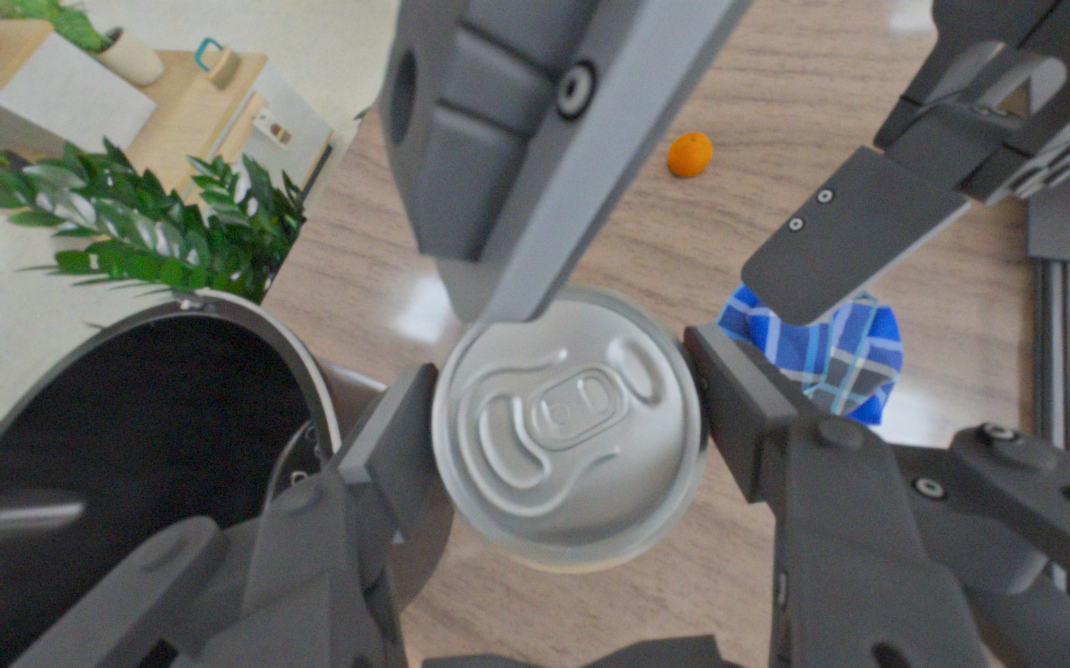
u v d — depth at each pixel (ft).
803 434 0.180
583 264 1.710
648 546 0.252
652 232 1.687
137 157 4.622
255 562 0.165
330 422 0.771
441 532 1.322
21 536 1.047
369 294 1.915
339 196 2.185
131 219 2.638
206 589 0.175
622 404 0.260
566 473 0.257
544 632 1.296
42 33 3.940
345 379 1.082
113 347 1.048
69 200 2.383
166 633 0.173
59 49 4.087
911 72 1.663
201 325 1.055
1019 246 1.358
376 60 6.672
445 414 0.285
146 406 1.220
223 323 1.026
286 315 1.988
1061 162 0.232
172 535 0.180
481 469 0.266
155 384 1.199
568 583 1.327
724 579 1.236
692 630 1.212
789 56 1.827
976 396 1.247
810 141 1.662
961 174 0.224
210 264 3.128
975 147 0.220
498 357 0.285
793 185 1.615
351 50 6.929
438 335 1.754
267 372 1.388
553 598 1.322
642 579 1.284
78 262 1.961
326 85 6.754
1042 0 0.177
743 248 1.574
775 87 1.789
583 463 0.257
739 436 0.227
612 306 0.289
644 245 1.675
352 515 0.193
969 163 0.221
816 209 0.277
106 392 1.122
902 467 0.174
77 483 1.138
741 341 0.290
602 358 0.274
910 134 0.242
